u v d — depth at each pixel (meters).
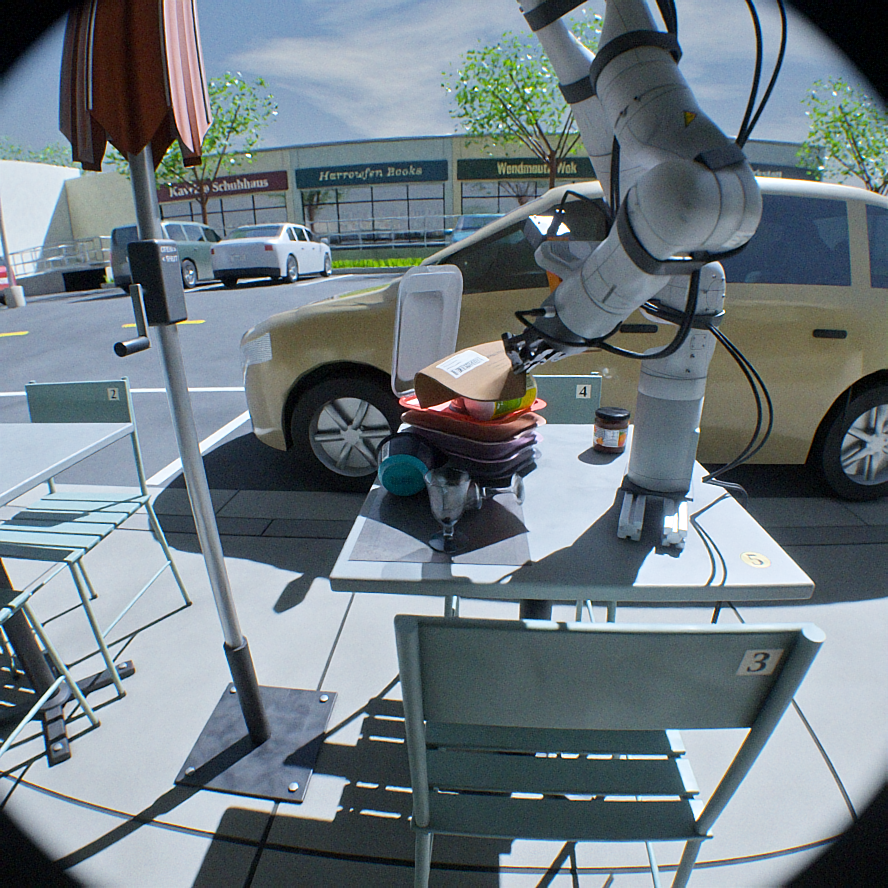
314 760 1.111
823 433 2.097
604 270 0.437
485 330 2.086
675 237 0.348
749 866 0.813
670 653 0.406
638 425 0.717
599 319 0.481
